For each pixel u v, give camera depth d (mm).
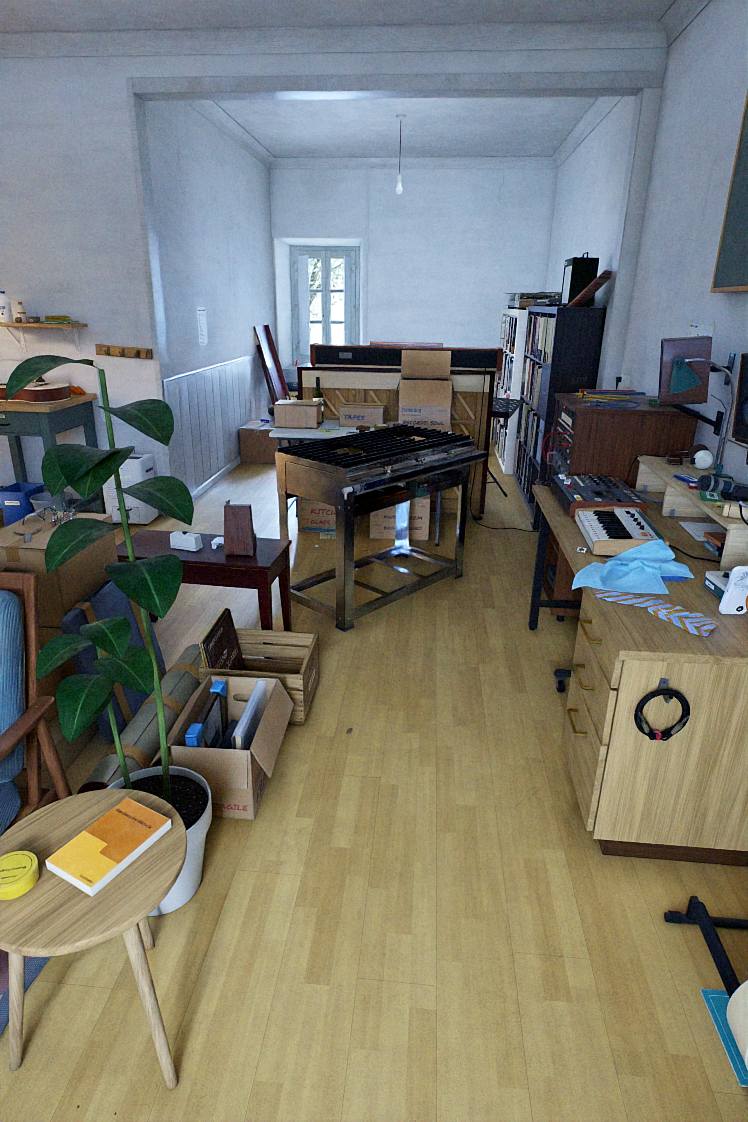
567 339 4479
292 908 1783
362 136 6226
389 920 1753
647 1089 1384
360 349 4583
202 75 3955
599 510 2566
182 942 1684
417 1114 1335
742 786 1827
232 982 1588
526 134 6058
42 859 1302
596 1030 1495
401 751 2413
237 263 6305
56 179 4235
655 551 2208
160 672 2786
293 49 3855
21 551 2248
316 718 2596
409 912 1777
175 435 4930
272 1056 1434
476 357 4531
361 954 1661
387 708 2666
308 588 3765
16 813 1654
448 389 4244
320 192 7338
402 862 1935
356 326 8229
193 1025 1492
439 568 4078
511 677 2901
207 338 5564
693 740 1789
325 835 2028
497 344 7737
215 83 3953
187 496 1418
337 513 3090
